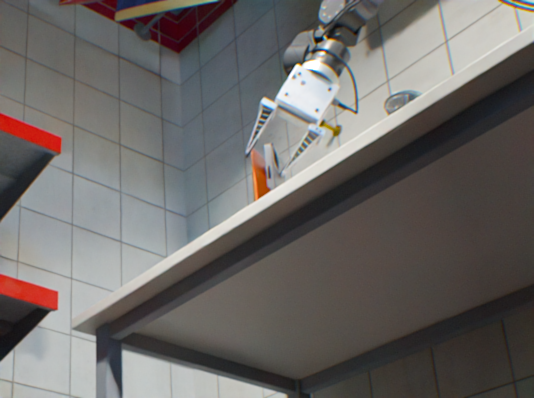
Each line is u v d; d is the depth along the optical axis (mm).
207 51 2647
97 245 2314
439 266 1479
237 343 1764
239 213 1374
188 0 2029
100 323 1685
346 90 2122
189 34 2751
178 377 2316
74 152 2381
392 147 1188
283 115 1520
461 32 1877
